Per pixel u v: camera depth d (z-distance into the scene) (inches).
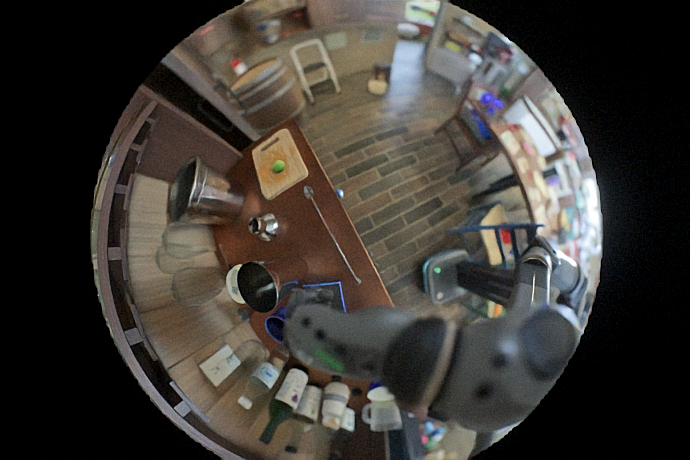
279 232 12.34
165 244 6.81
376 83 47.28
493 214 27.64
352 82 51.06
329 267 12.92
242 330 12.10
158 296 4.31
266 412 5.82
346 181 49.73
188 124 5.15
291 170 12.81
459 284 34.86
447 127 45.95
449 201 45.86
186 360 3.66
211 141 9.01
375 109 49.43
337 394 10.34
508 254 38.27
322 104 51.96
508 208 41.88
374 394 9.79
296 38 18.72
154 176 5.32
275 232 11.92
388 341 2.53
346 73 50.18
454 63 22.12
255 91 23.50
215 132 19.40
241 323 12.61
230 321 11.30
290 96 32.87
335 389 11.13
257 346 12.50
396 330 2.65
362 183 49.15
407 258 47.10
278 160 12.32
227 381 5.77
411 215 47.30
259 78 20.10
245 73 21.78
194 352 5.04
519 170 15.60
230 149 11.93
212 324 8.85
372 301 12.48
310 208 13.23
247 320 10.32
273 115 35.88
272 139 13.24
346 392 11.05
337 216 12.97
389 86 49.06
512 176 29.17
